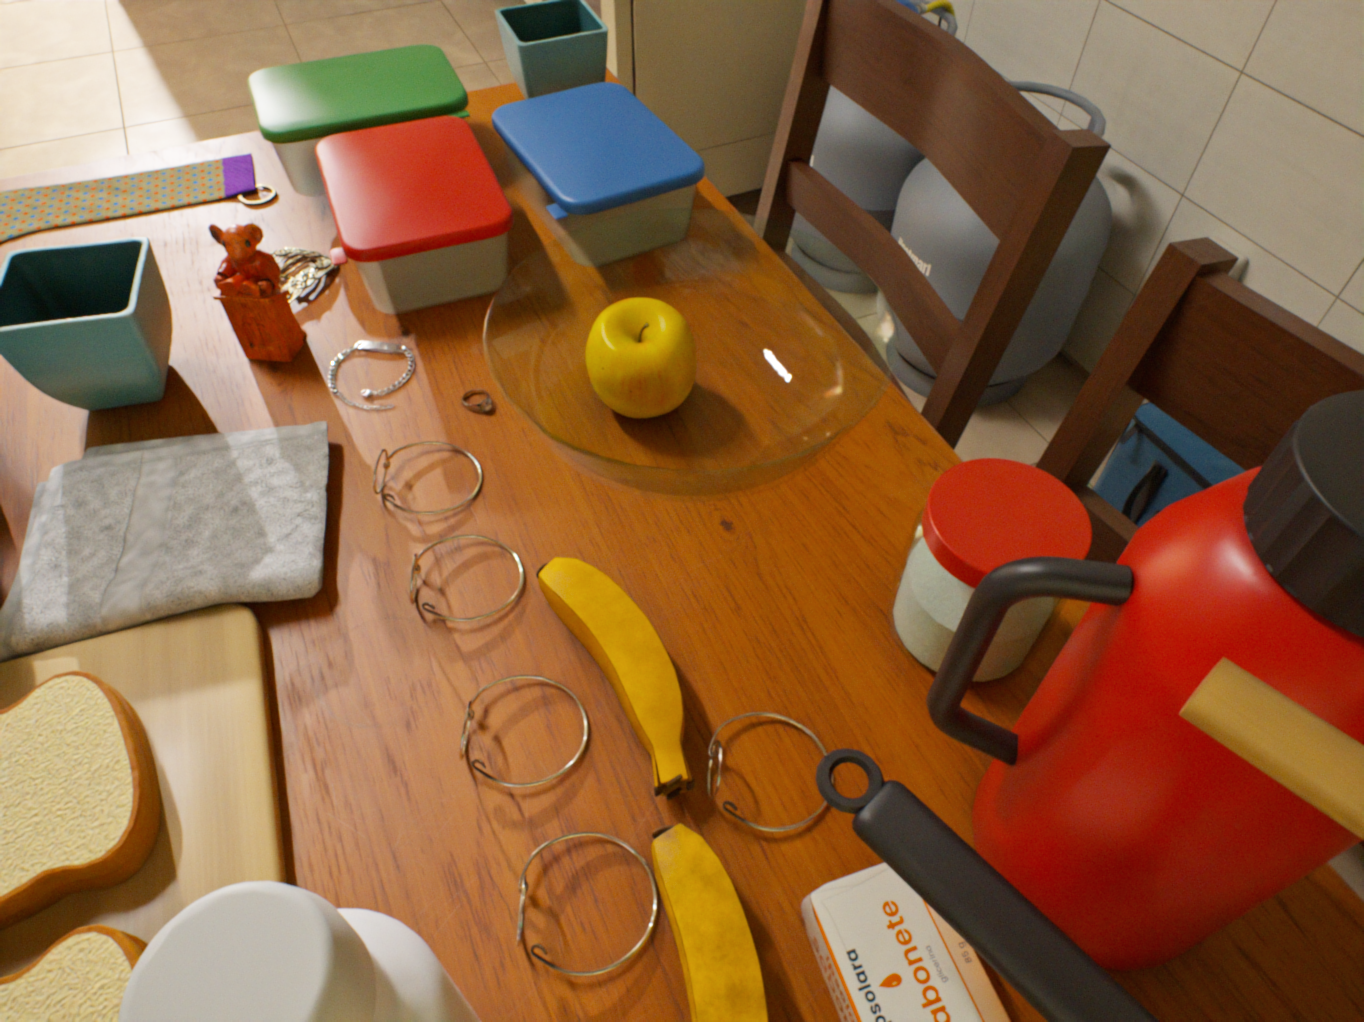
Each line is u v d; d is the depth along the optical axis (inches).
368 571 21.66
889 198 69.34
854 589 21.48
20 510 22.77
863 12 31.38
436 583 21.46
